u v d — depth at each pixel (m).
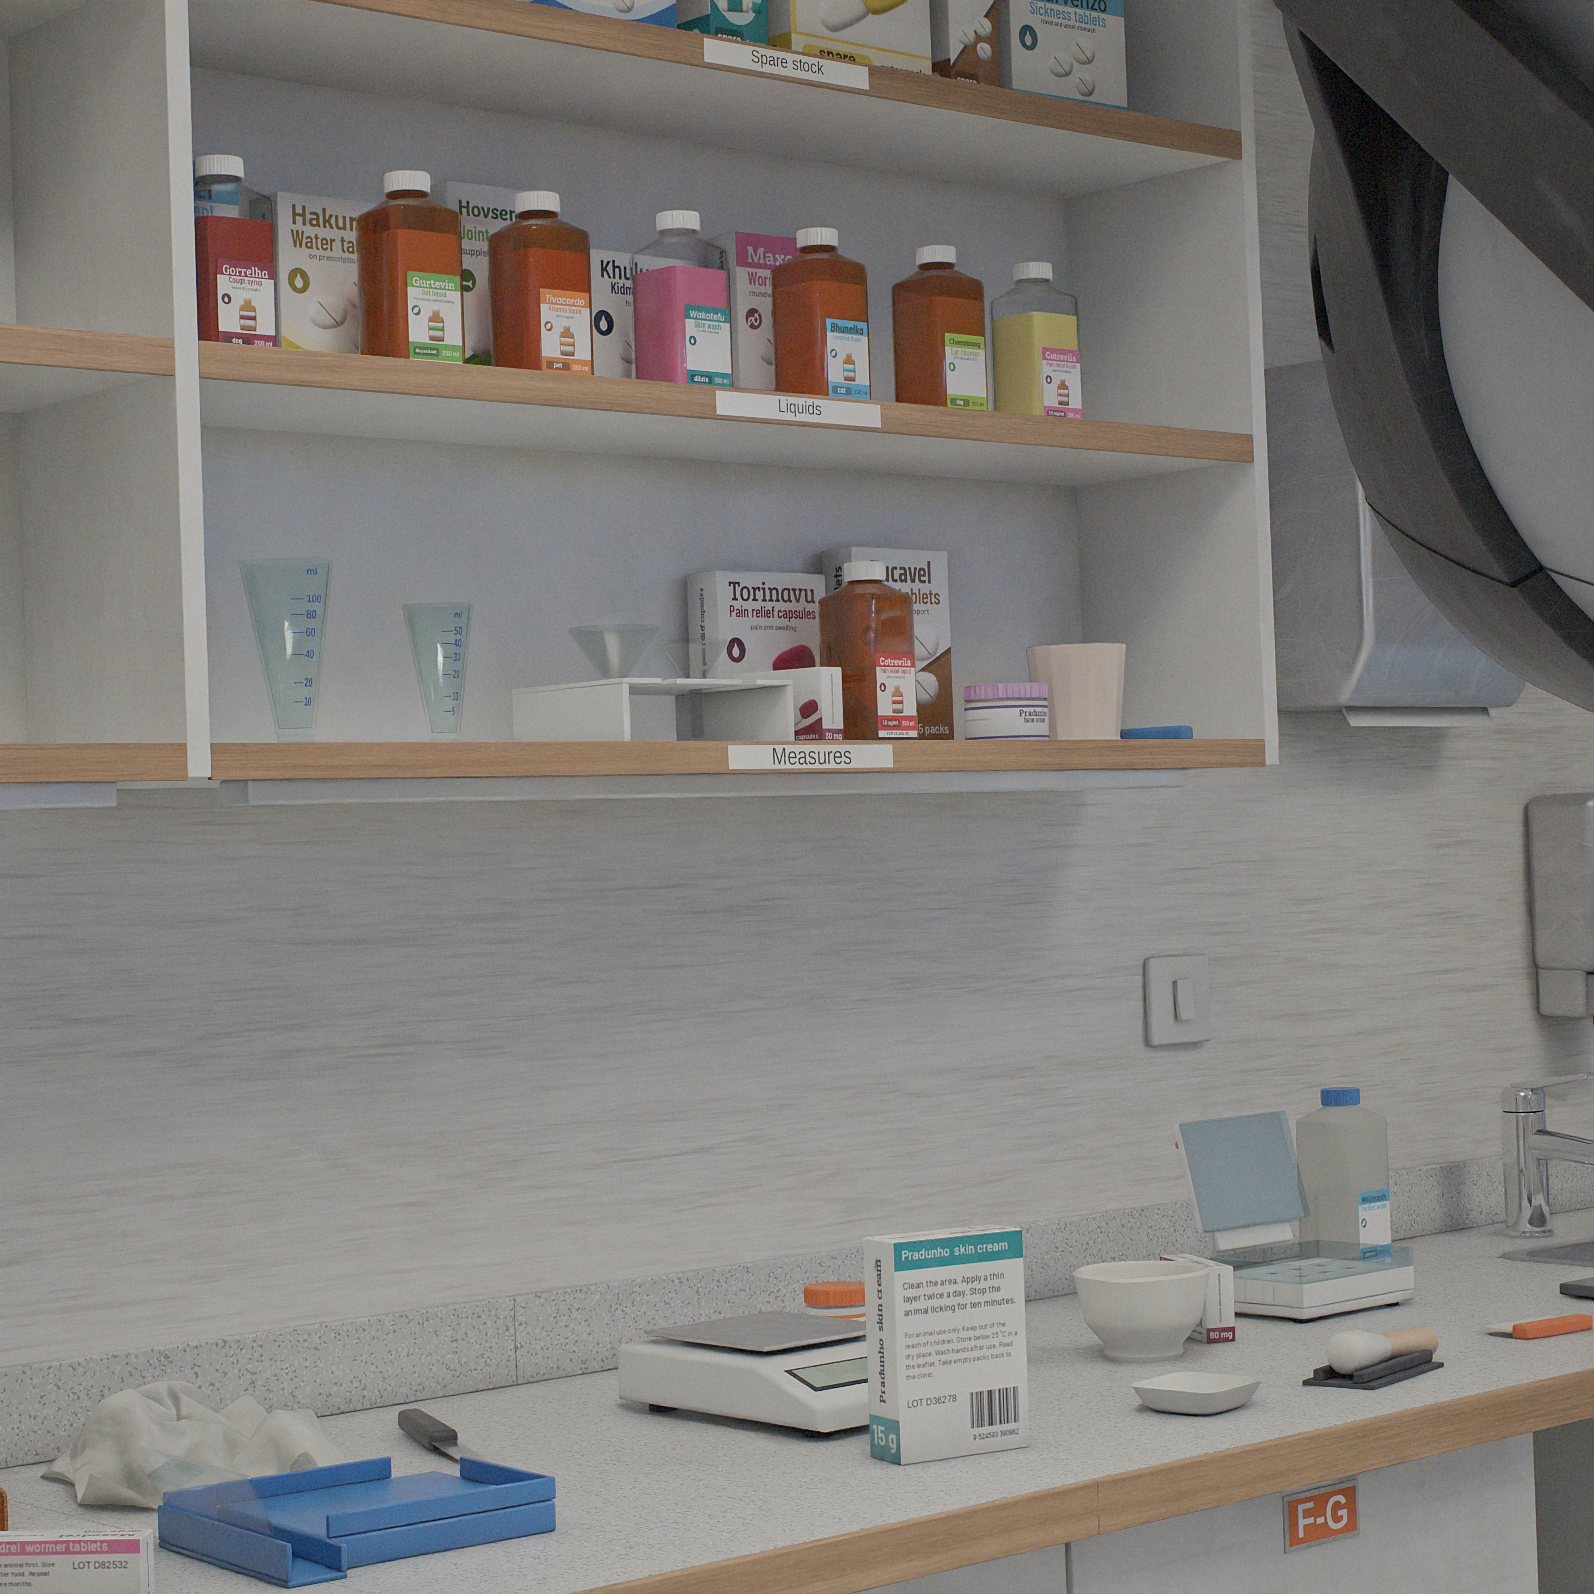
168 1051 2.423
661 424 2.532
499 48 2.433
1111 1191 3.083
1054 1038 3.040
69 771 2.122
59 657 2.308
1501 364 0.332
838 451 2.741
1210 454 2.868
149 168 2.207
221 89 2.470
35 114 2.324
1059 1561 2.142
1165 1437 2.274
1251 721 2.914
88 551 2.275
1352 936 3.331
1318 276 0.369
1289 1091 3.257
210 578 2.448
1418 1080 3.393
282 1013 2.490
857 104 2.656
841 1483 2.149
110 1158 2.388
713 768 2.481
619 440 2.619
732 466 2.791
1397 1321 2.778
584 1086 2.677
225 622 2.456
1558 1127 3.550
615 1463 2.249
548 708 2.534
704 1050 2.762
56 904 2.367
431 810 2.587
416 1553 1.964
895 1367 2.205
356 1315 2.523
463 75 2.512
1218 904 3.198
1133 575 3.018
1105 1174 3.079
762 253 2.756
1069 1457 2.212
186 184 2.195
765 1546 1.960
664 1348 2.436
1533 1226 3.315
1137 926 3.120
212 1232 2.442
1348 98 0.344
